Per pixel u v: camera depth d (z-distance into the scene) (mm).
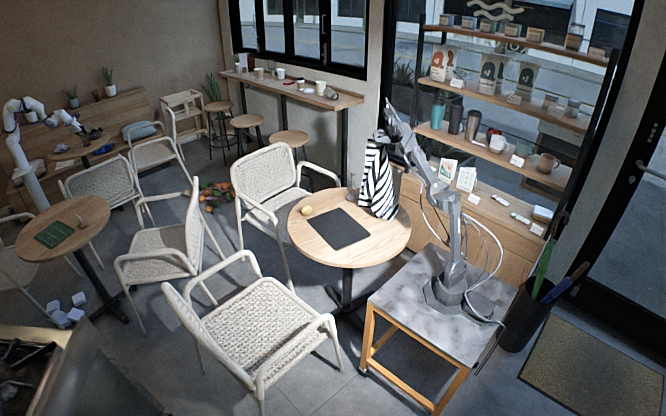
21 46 2299
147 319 1879
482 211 1791
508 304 1208
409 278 1344
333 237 1459
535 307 1466
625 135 1314
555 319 1859
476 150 1702
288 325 1427
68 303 1912
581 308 1900
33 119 2588
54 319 1640
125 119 3323
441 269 1384
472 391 1529
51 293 1966
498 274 1863
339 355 1492
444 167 2018
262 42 3389
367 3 2163
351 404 1504
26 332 894
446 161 1987
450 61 1729
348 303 1905
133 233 2589
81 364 826
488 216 1771
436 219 2076
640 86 1173
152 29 3203
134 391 1115
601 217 1574
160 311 1941
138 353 1670
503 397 1481
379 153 1406
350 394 1550
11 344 794
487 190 1979
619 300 1667
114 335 1751
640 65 1136
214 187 2954
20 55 2327
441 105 1840
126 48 3096
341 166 2918
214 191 2963
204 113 3686
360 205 1611
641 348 1588
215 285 2155
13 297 1883
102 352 962
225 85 4212
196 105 4043
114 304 1899
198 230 1875
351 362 1708
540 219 1701
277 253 2437
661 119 1195
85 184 1944
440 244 2134
